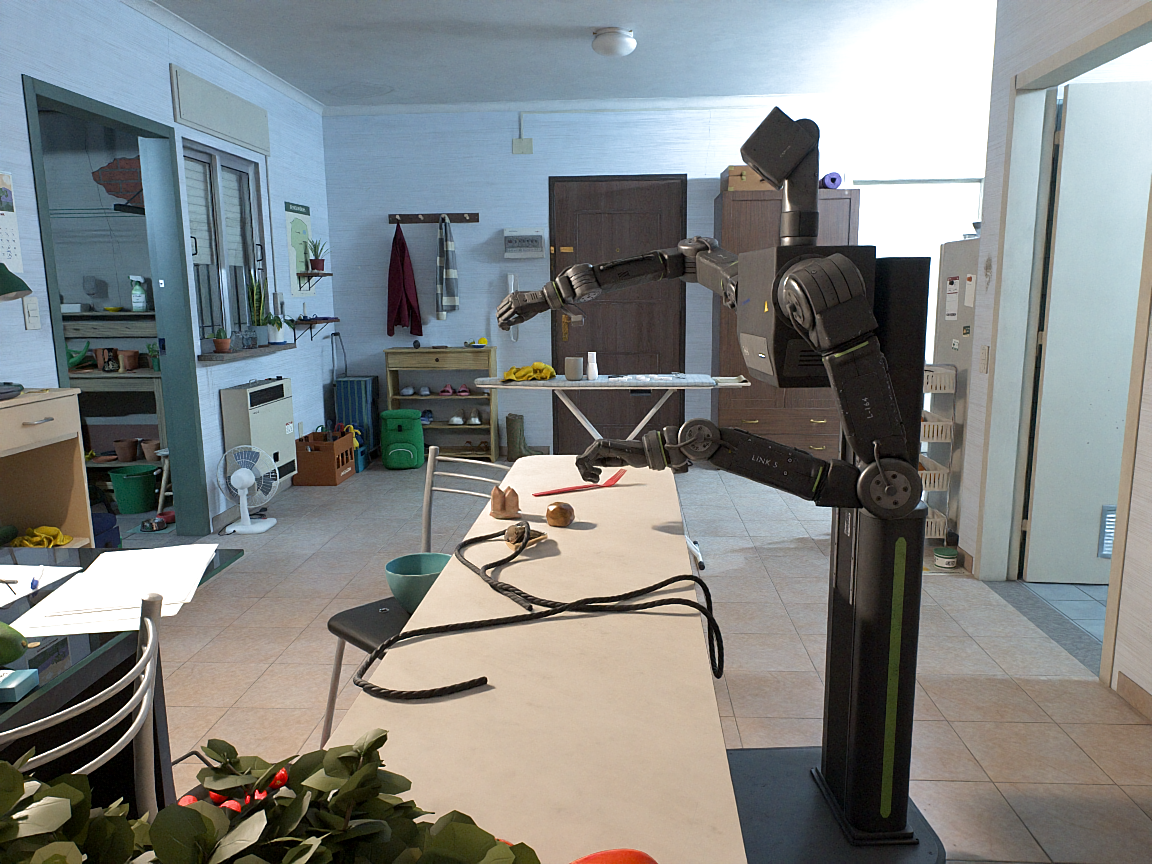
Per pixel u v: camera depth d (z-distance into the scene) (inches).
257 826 12.60
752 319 58.50
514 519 55.07
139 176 206.52
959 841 75.74
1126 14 100.37
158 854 12.06
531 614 38.14
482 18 163.55
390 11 158.84
